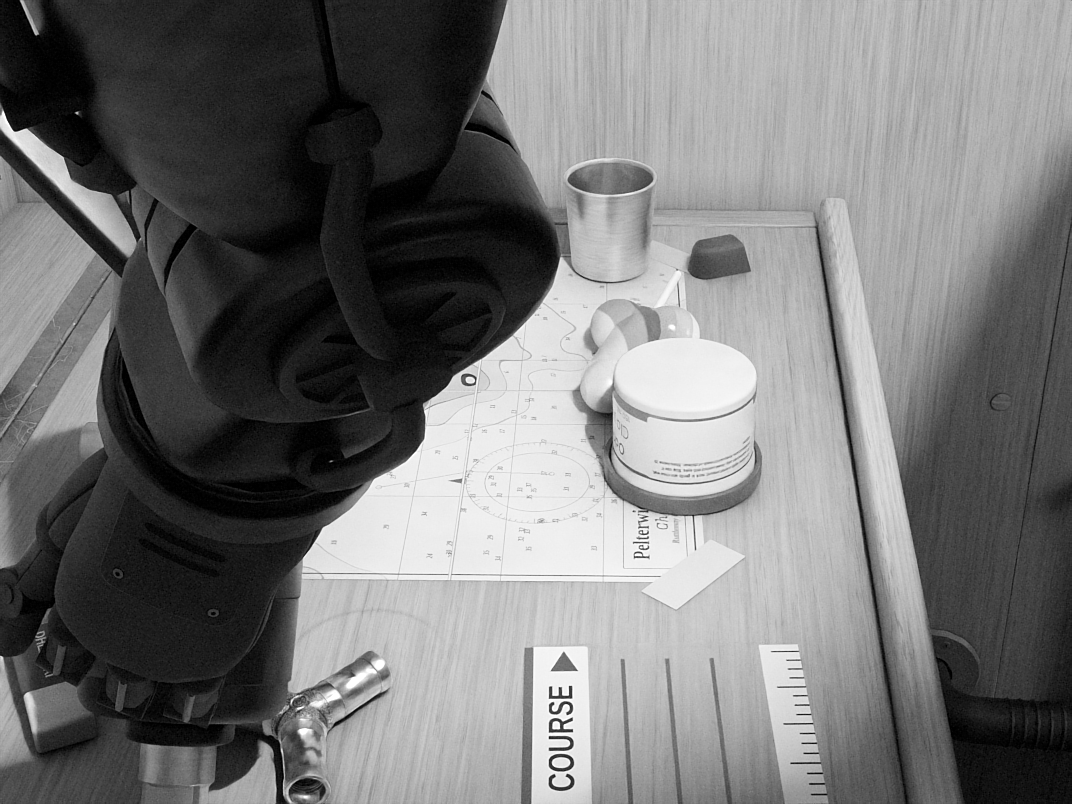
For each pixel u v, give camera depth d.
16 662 0.615
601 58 0.924
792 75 0.920
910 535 0.655
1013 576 1.088
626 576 0.668
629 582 0.665
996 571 1.086
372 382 0.273
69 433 0.773
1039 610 1.100
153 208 0.274
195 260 0.263
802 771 0.568
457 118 0.241
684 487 0.699
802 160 0.946
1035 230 0.957
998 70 0.909
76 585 0.402
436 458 0.746
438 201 0.256
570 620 0.645
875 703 0.600
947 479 1.052
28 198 1.002
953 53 0.906
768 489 0.718
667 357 0.715
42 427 0.779
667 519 0.701
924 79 0.915
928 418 1.029
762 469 0.732
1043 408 1.018
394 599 0.660
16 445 0.764
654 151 0.951
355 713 0.603
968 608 1.104
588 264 0.885
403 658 0.629
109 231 0.359
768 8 0.901
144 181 0.237
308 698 0.584
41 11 0.205
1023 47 0.901
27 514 0.718
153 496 0.347
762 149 0.945
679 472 0.695
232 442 0.317
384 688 0.604
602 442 0.754
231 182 0.233
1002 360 1.003
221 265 0.259
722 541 0.687
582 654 0.624
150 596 0.393
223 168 0.229
